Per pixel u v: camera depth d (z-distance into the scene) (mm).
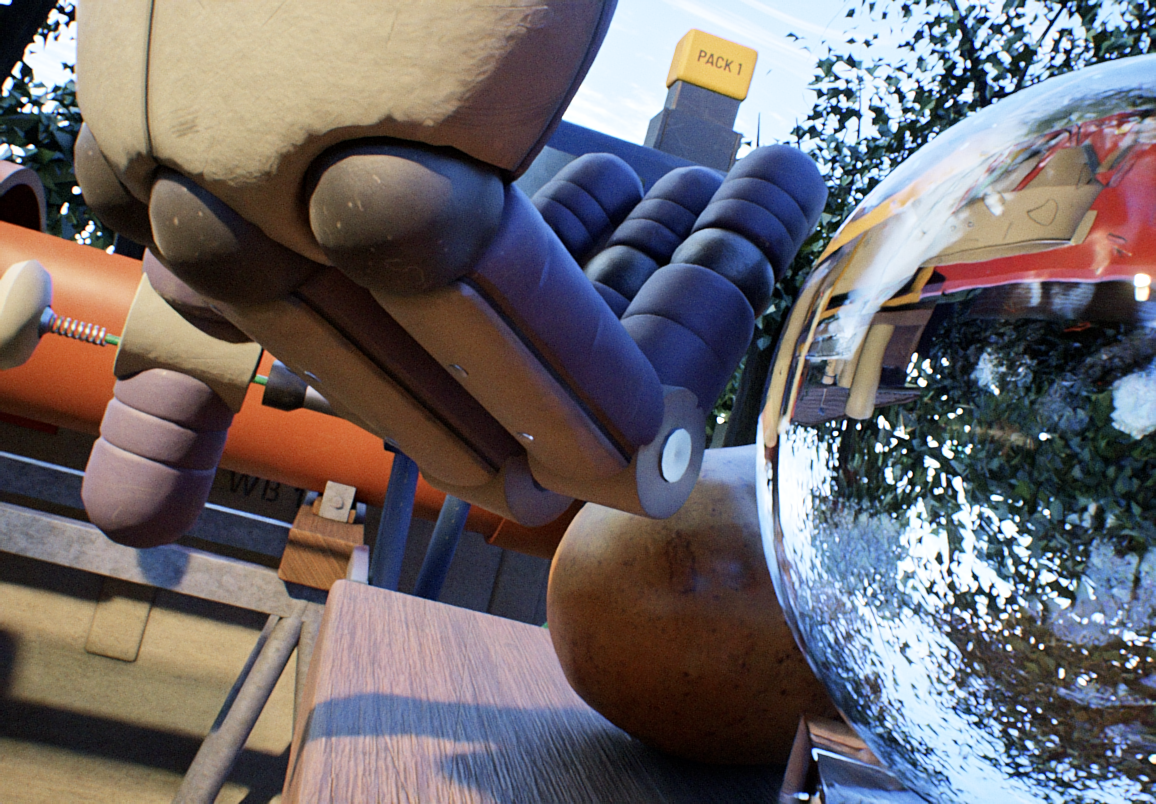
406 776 188
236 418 1131
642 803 207
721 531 218
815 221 169
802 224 163
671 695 216
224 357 164
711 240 156
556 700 262
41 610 1534
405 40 96
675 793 218
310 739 195
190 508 169
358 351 127
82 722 1516
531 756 216
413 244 102
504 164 104
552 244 116
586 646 223
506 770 204
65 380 1106
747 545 217
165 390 163
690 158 755
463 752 208
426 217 101
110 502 164
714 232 158
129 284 1102
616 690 220
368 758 191
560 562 235
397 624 292
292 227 109
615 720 227
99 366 1100
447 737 214
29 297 810
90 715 1523
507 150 102
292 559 1074
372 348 128
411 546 1632
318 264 120
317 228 105
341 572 1082
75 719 1515
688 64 755
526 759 214
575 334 120
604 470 135
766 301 158
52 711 1512
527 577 1657
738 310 151
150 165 115
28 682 1518
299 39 99
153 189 117
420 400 136
